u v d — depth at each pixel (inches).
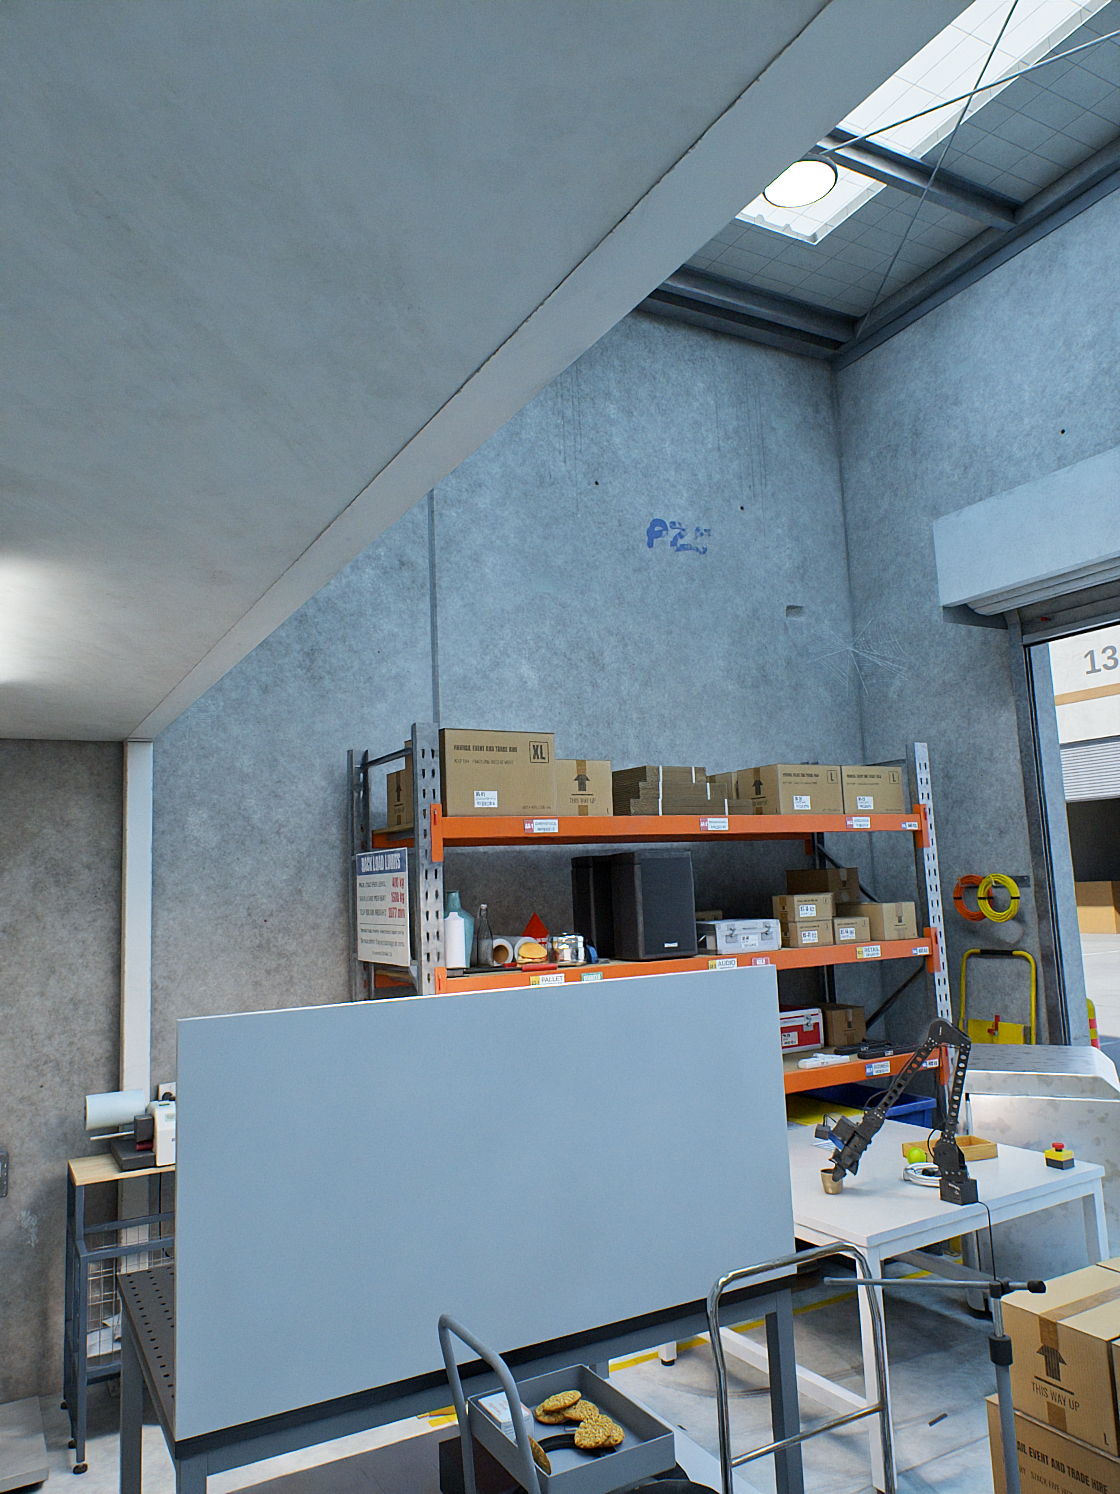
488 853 200.21
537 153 37.52
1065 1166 146.35
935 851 207.35
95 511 70.04
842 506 259.49
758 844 232.22
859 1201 136.03
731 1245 100.02
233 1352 78.54
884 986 243.85
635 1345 94.63
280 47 32.35
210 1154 79.67
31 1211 156.14
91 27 31.32
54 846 164.30
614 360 231.20
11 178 37.67
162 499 68.44
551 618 214.22
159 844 171.83
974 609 207.55
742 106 35.54
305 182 38.54
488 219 41.11
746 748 234.29
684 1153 99.00
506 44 32.60
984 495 223.49
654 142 37.21
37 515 70.33
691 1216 98.42
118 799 169.75
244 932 176.44
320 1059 84.46
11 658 110.54
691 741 227.16
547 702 211.05
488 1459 106.12
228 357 50.79
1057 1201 141.75
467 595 205.59
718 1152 100.77
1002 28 164.21
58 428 57.61
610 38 32.54
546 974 162.37
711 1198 99.70
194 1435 76.57
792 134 36.98
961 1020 219.23
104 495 67.36
